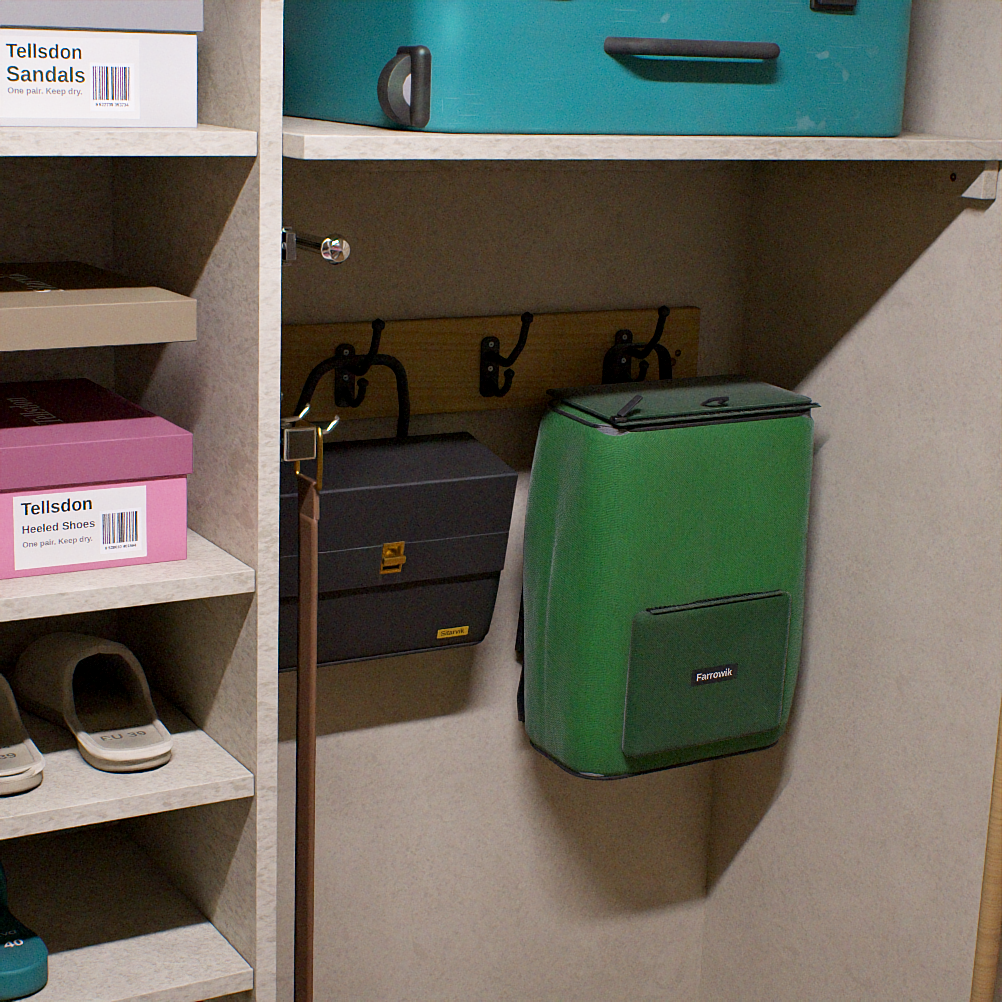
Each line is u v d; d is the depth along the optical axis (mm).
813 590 2147
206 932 1720
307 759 1654
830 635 2128
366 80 1626
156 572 1554
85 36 1448
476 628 1997
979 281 1879
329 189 1919
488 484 1912
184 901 1780
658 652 1977
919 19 1919
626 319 2109
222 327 1588
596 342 2095
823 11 1708
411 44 1552
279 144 1495
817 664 2152
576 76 1596
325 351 1933
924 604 1990
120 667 1787
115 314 1512
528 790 2211
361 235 1948
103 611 1889
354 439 1996
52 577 1529
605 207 2087
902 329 1982
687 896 2371
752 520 2010
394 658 2080
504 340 2036
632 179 2097
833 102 1736
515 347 1974
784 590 2055
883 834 2079
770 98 1700
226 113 1541
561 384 2085
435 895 2177
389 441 1954
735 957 2341
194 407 1661
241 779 1608
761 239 2172
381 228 1957
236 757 1648
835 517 2102
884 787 2071
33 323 1478
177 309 1539
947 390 1932
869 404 2037
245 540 1586
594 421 1935
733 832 2322
